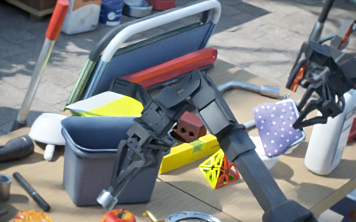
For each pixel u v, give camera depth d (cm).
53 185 212.9
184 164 232.0
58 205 206.5
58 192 210.9
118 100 242.1
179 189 222.3
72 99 252.0
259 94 275.8
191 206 216.5
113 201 172.4
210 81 170.9
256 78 285.2
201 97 168.8
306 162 240.8
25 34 481.2
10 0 500.4
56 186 212.8
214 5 275.7
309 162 240.0
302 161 245.5
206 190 223.9
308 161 240.2
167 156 225.4
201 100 168.7
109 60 246.2
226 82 273.3
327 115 214.0
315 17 586.5
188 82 169.2
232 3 579.3
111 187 172.9
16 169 215.7
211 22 283.8
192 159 233.7
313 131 238.4
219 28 539.8
